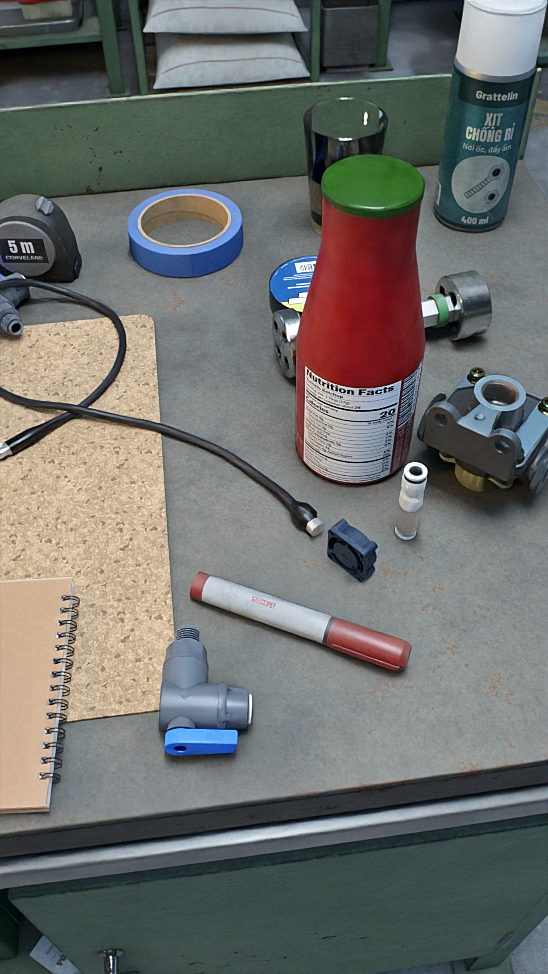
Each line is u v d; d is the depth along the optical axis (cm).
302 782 46.1
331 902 70.3
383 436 55.3
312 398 54.1
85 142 78.0
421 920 80.0
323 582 54.1
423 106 79.6
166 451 61.2
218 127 78.6
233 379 65.7
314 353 51.5
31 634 50.8
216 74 254.7
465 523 56.9
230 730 45.7
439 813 49.8
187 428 62.6
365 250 45.7
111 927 67.6
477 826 61.4
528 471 54.8
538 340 68.1
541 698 49.0
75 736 47.9
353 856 61.0
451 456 57.6
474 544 55.8
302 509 56.0
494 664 50.4
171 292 72.5
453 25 301.4
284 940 78.9
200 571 53.1
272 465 60.3
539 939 117.7
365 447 55.7
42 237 69.7
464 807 50.0
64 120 76.1
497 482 56.5
